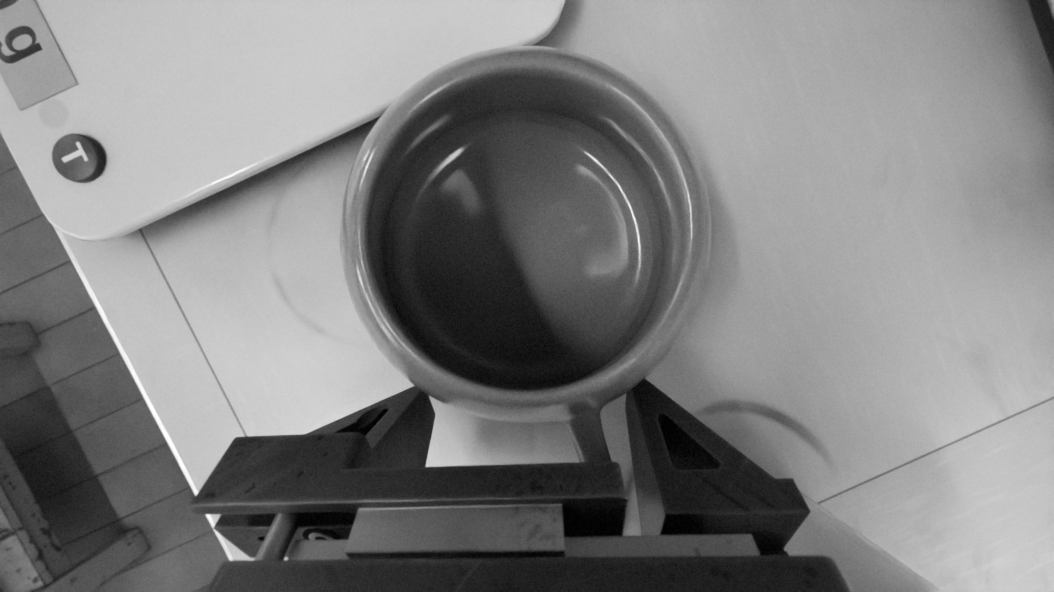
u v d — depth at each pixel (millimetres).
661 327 100
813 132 173
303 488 81
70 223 154
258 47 151
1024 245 178
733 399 180
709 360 179
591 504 75
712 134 173
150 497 1094
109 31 150
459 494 77
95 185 153
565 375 167
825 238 176
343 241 105
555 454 180
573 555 74
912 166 175
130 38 150
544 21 152
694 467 113
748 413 180
